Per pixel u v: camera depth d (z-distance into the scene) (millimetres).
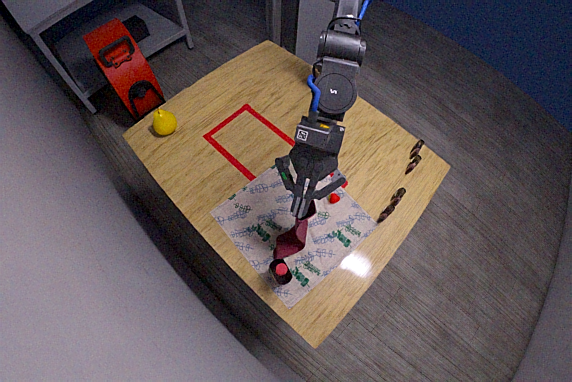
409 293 1291
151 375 317
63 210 488
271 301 562
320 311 554
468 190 1591
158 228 1413
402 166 734
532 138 1859
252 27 2300
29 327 190
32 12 949
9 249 243
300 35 1577
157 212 1456
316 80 314
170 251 1234
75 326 264
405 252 1398
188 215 647
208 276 1310
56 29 2455
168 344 451
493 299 1255
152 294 604
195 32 2260
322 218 656
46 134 702
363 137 775
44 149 606
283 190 687
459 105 1957
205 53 2105
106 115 1780
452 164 1680
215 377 481
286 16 1602
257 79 870
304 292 573
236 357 705
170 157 721
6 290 194
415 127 1812
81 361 222
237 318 1219
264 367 825
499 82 2176
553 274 1298
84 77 1666
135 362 313
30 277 249
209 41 2188
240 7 2487
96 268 447
